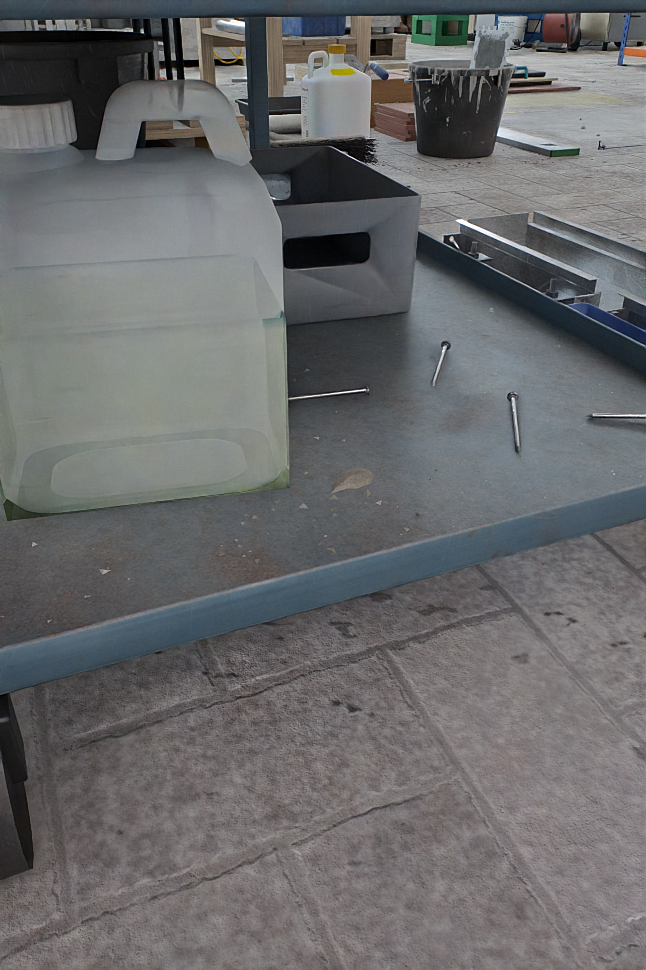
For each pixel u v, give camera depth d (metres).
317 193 1.046
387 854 0.466
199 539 0.502
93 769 0.516
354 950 0.420
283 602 0.438
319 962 0.415
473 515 0.526
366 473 0.566
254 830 0.479
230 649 0.609
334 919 0.434
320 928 0.430
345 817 0.487
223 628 0.430
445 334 0.796
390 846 0.470
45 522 0.518
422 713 0.556
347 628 0.629
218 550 0.493
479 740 0.536
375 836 0.476
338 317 0.823
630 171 2.157
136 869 0.458
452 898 0.444
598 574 0.687
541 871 0.457
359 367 0.727
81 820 0.485
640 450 0.599
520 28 6.422
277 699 0.567
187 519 0.521
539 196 1.902
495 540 0.480
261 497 0.543
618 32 5.886
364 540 0.502
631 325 0.983
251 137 1.459
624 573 0.689
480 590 0.669
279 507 0.533
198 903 0.441
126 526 0.514
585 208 1.802
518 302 0.860
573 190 1.958
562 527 0.498
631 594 0.665
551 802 0.496
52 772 0.514
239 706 0.561
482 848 0.470
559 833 0.478
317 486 0.555
